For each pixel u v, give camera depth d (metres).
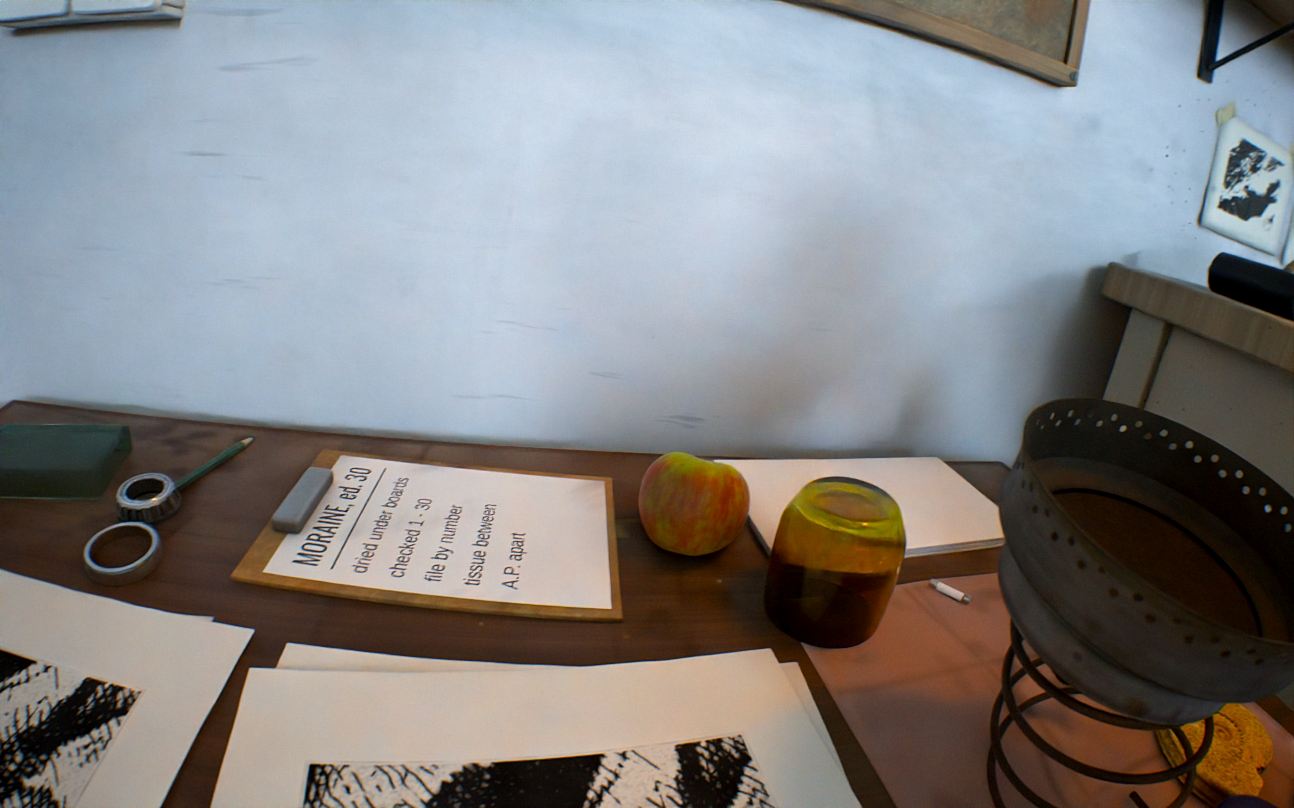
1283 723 0.292
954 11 0.493
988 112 0.547
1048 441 0.269
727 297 0.562
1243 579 0.220
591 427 0.579
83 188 0.405
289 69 0.420
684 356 0.573
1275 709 0.306
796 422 0.621
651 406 0.584
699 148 0.511
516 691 0.291
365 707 0.260
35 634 0.225
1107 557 0.169
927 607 0.402
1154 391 0.579
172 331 0.466
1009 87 0.542
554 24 0.453
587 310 0.540
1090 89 0.558
